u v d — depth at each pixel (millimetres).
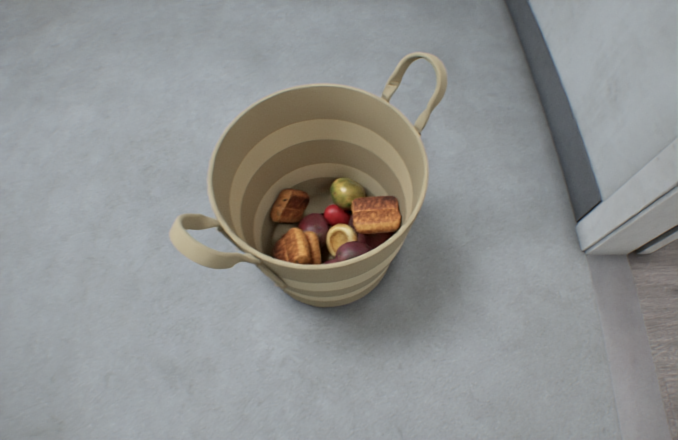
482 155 1000
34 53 1215
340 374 777
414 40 1189
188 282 859
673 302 825
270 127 699
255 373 777
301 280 581
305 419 739
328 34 1203
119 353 790
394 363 785
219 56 1167
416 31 1209
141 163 998
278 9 1265
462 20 1238
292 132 740
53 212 939
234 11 1267
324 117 722
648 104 653
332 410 747
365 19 1235
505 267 870
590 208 851
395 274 866
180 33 1224
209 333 811
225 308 835
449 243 896
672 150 589
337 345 801
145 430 724
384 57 1154
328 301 768
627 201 712
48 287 851
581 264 870
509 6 1252
